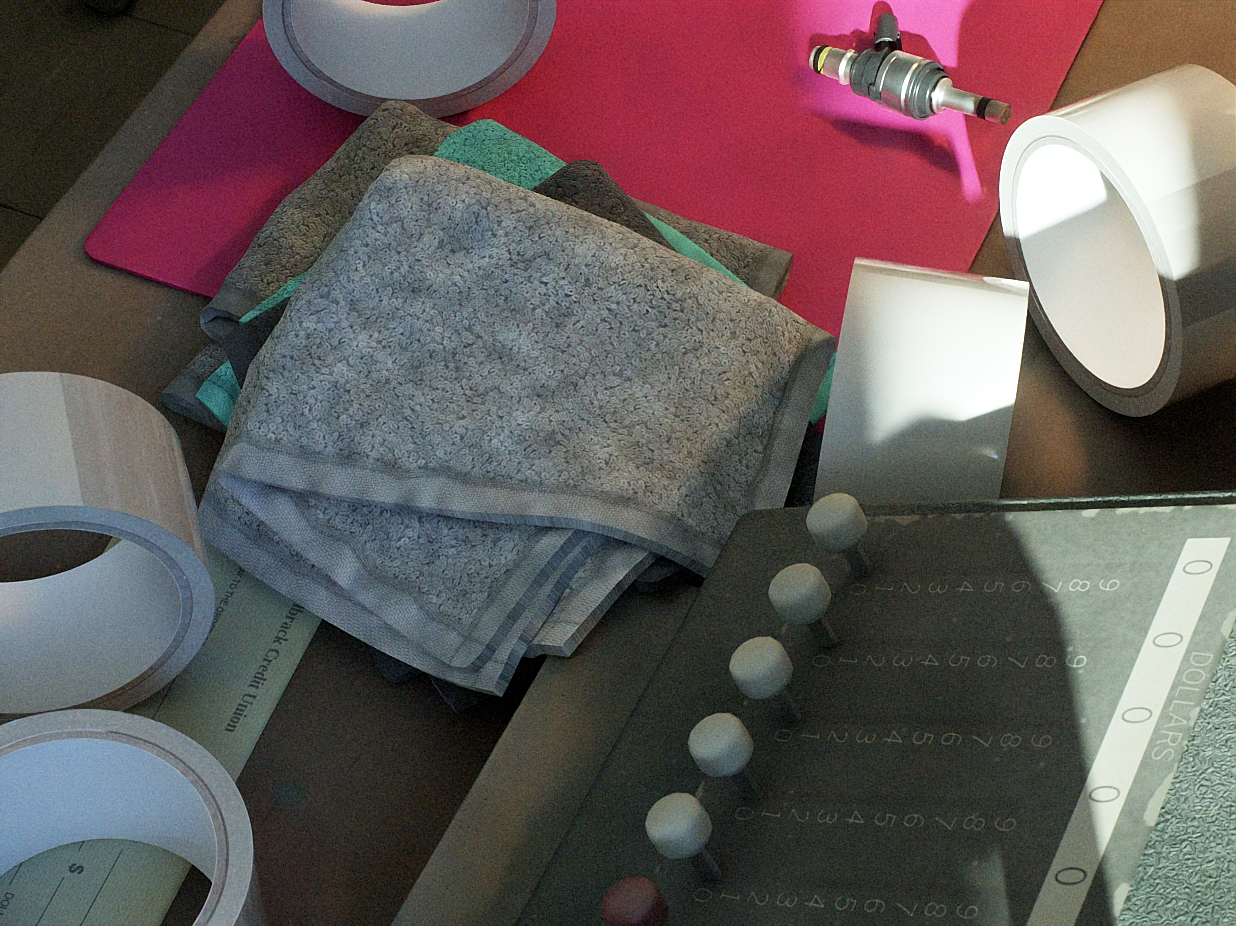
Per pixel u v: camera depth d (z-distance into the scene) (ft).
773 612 2.262
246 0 3.214
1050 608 2.104
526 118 3.074
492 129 2.873
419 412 2.576
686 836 2.006
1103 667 2.030
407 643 2.548
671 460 2.549
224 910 2.253
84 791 2.421
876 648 2.163
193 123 3.071
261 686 2.589
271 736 2.554
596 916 2.090
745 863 2.050
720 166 3.023
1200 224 2.583
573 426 2.562
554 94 3.098
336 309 2.617
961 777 2.013
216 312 2.815
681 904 2.049
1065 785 1.958
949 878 1.943
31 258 2.949
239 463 2.588
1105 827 1.911
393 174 2.638
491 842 2.336
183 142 3.052
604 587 2.468
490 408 2.571
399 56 3.093
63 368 2.848
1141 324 2.838
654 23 3.174
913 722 2.080
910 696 2.103
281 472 2.580
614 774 2.205
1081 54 3.147
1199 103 2.642
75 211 2.994
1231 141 2.614
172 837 2.448
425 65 3.084
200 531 2.482
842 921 1.960
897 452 2.425
